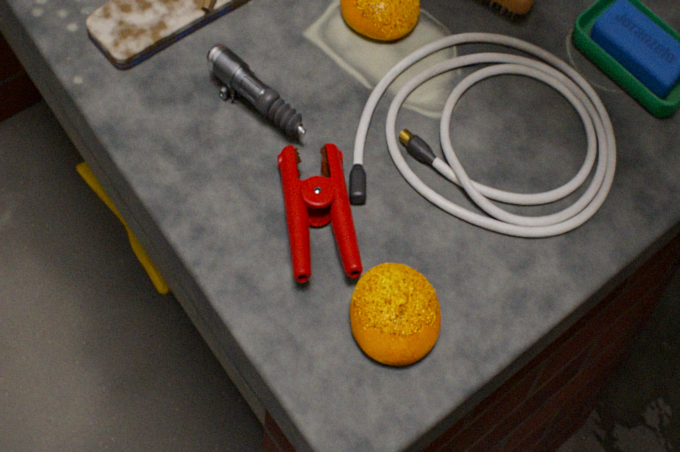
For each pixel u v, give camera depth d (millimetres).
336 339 808
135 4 945
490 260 860
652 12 1005
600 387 1451
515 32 999
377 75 950
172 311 1622
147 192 859
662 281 1236
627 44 967
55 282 1625
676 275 1268
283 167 865
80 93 905
